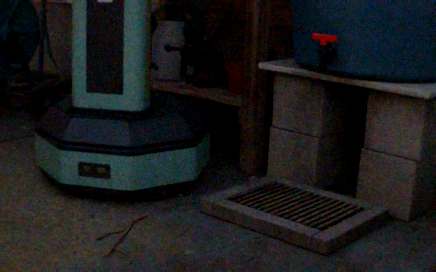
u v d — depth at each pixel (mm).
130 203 2031
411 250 1740
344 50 1904
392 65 1874
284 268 1631
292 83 2134
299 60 2075
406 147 1897
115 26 1946
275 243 1777
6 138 2681
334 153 2200
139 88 1991
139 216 1909
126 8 1929
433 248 1751
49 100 2962
